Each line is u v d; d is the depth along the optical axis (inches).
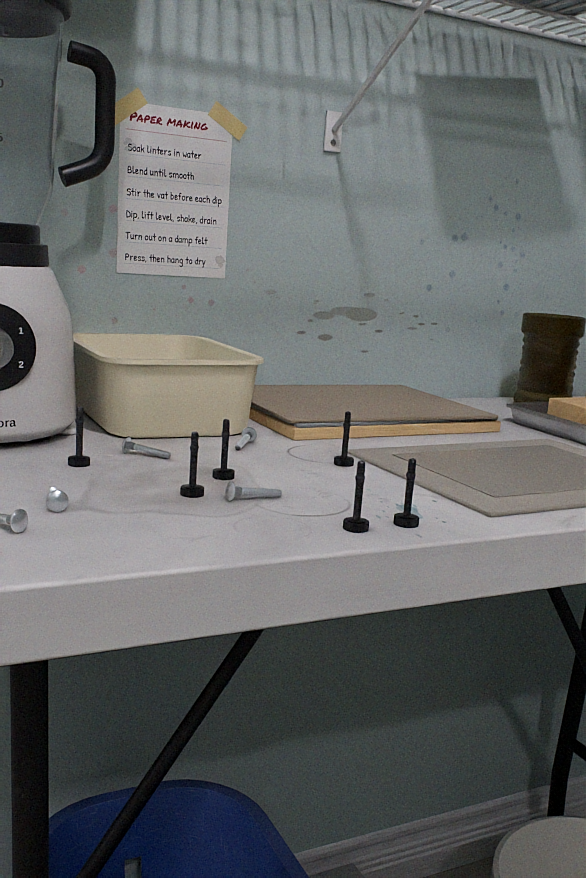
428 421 35.60
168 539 20.98
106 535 20.95
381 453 31.01
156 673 42.45
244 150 38.50
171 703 43.20
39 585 17.82
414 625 49.01
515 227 45.91
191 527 21.98
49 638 18.14
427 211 43.32
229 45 37.18
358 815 50.38
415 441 34.21
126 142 36.16
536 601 52.85
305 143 39.69
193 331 39.35
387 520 23.72
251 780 46.43
